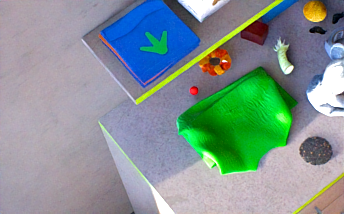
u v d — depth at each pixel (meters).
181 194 2.238
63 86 2.120
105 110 2.367
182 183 2.253
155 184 2.259
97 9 1.964
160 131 2.337
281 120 2.291
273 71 2.398
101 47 1.984
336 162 2.241
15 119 2.086
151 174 2.275
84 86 2.189
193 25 1.990
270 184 2.228
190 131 2.253
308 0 2.507
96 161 2.577
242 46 2.449
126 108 2.384
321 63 2.396
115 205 2.948
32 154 2.277
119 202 2.952
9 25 1.790
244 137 2.286
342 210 2.591
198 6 1.931
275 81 2.378
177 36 1.955
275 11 2.471
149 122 2.355
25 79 1.983
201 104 2.332
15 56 1.888
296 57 2.413
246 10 1.997
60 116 2.223
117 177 2.776
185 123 2.277
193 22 1.994
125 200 2.975
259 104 2.334
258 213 2.191
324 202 2.336
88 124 2.362
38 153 2.295
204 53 1.959
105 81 2.243
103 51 1.978
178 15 2.008
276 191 2.216
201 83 2.401
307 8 2.457
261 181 2.234
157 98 2.390
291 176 2.233
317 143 2.265
